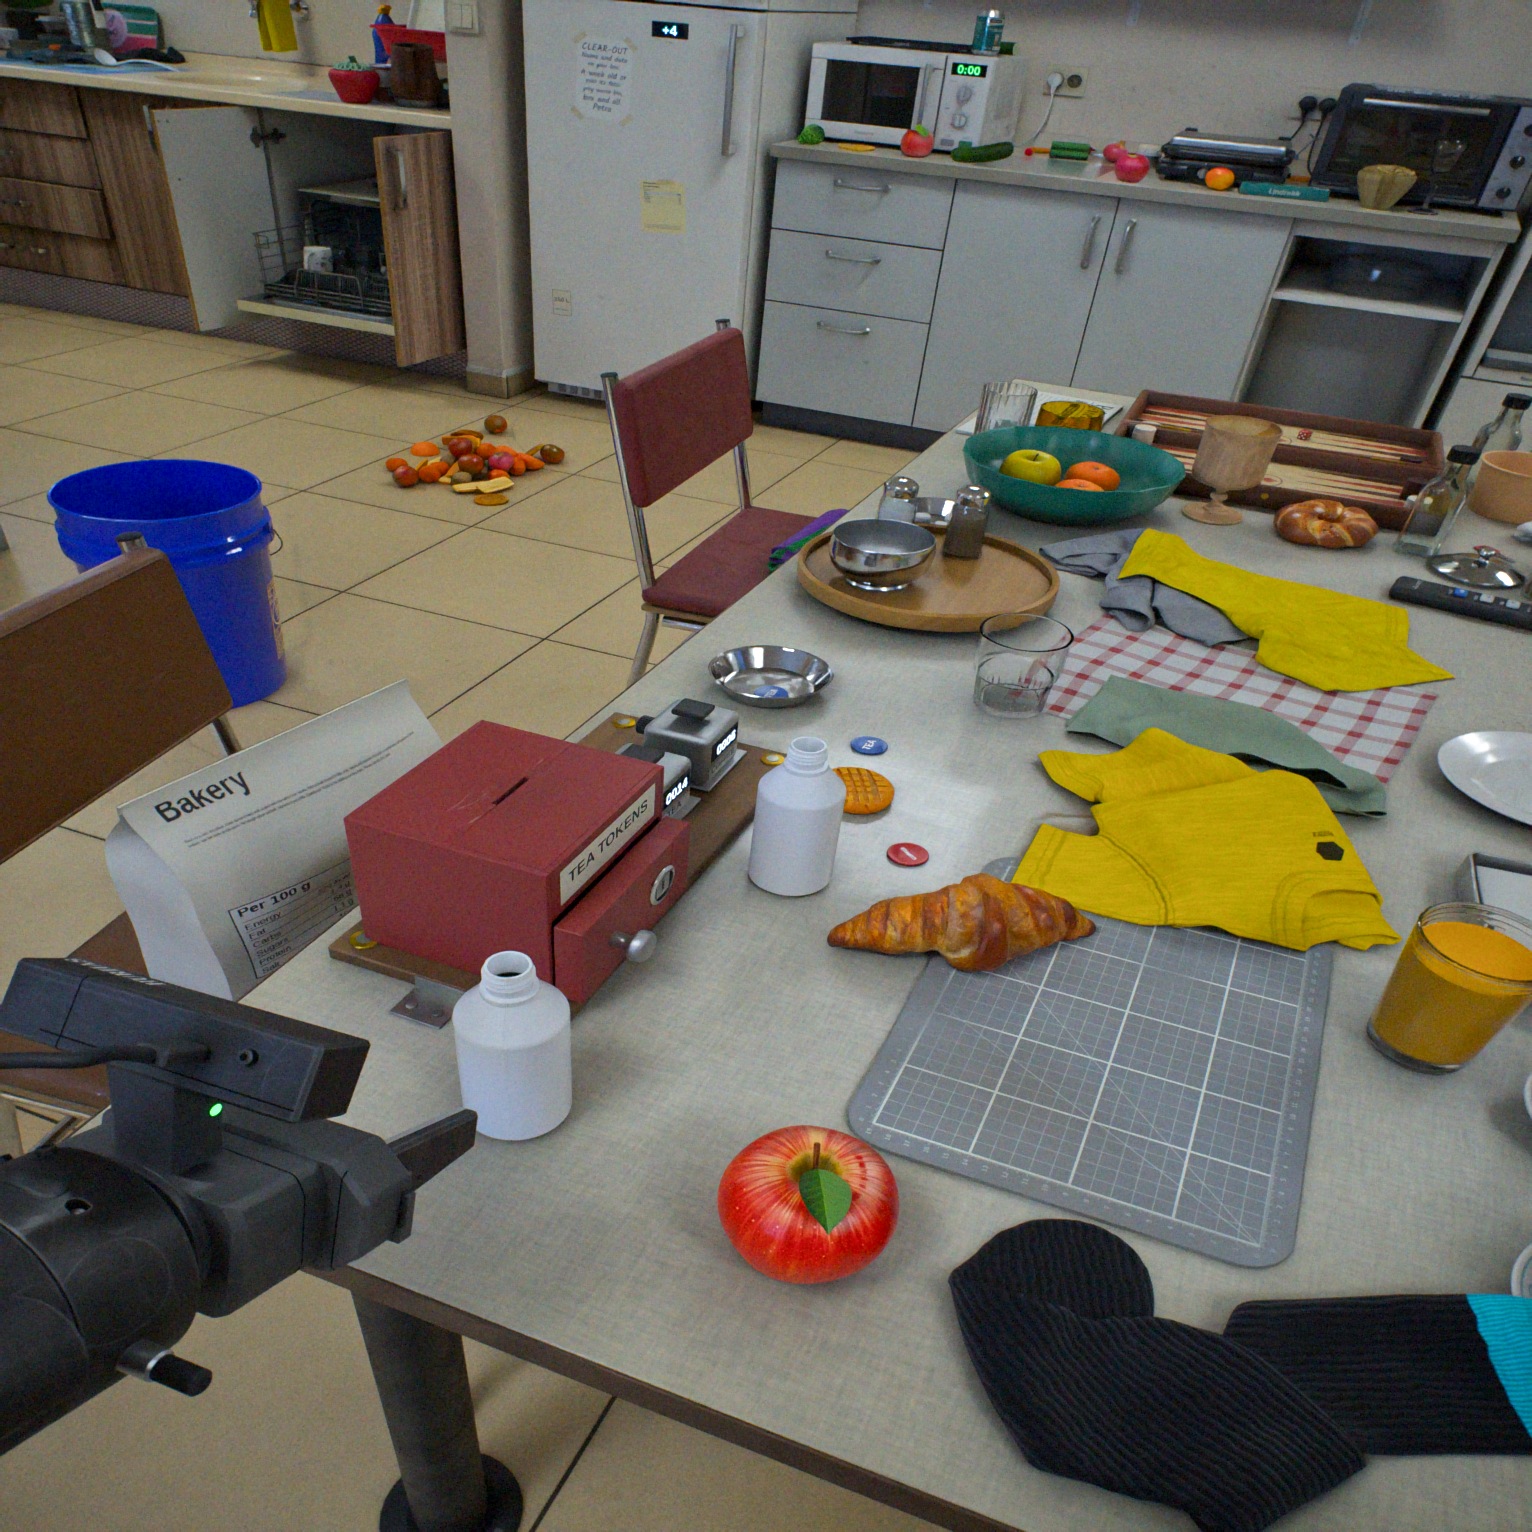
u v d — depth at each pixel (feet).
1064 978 2.568
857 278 11.204
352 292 12.672
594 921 2.273
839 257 11.004
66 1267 1.199
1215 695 3.679
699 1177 2.100
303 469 10.737
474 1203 2.028
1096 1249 2.012
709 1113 2.219
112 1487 3.663
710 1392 1.785
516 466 10.843
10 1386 1.039
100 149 13.074
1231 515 4.941
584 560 9.501
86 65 13.163
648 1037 2.366
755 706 3.454
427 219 11.594
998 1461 1.728
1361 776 3.180
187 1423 3.833
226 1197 1.375
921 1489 1.690
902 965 2.585
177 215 11.959
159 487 7.227
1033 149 11.445
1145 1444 1.733
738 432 6.365
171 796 2.920
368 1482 3.721
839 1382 1.810
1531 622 4.197
